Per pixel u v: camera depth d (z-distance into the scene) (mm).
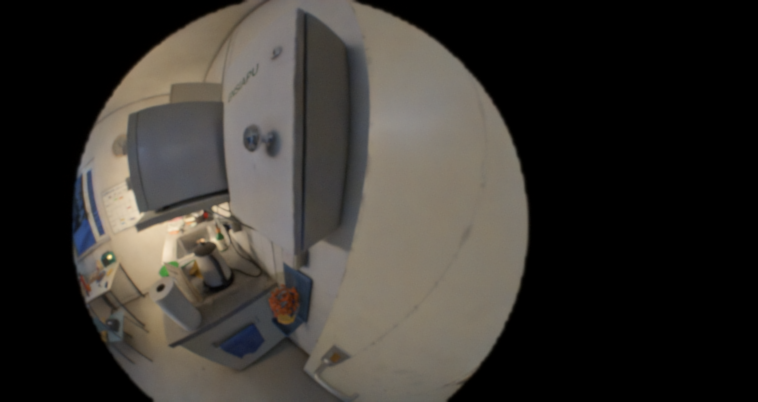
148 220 186
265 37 69
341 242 285
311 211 180
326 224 227
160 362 381
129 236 817
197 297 449
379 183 74
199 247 498
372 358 118
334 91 130
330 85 120
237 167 231
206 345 380
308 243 202
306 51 75
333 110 143
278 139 133
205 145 252
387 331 94
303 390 555
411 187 60
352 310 125
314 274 394
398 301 82
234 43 248
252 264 733
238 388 501
